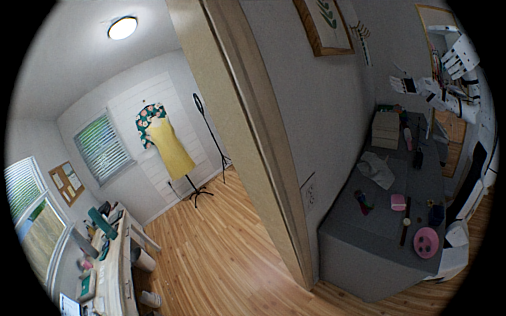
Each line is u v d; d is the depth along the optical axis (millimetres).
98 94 1343
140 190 2012
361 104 625
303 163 322
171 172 1968
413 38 422
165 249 1537
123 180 1814
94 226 1067
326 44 311
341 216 440
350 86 485
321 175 395
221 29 151
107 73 1240
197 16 148
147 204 2104
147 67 1754
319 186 400
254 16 184
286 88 253
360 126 638
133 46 1128
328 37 318
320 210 445
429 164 365
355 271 400
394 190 401
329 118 378
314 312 597
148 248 1596
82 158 1310
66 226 589
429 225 208
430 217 214
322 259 568
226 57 170
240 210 1829
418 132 430
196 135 2497
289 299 761
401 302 282
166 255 1443
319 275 743
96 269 506
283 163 259
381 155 584
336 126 417
